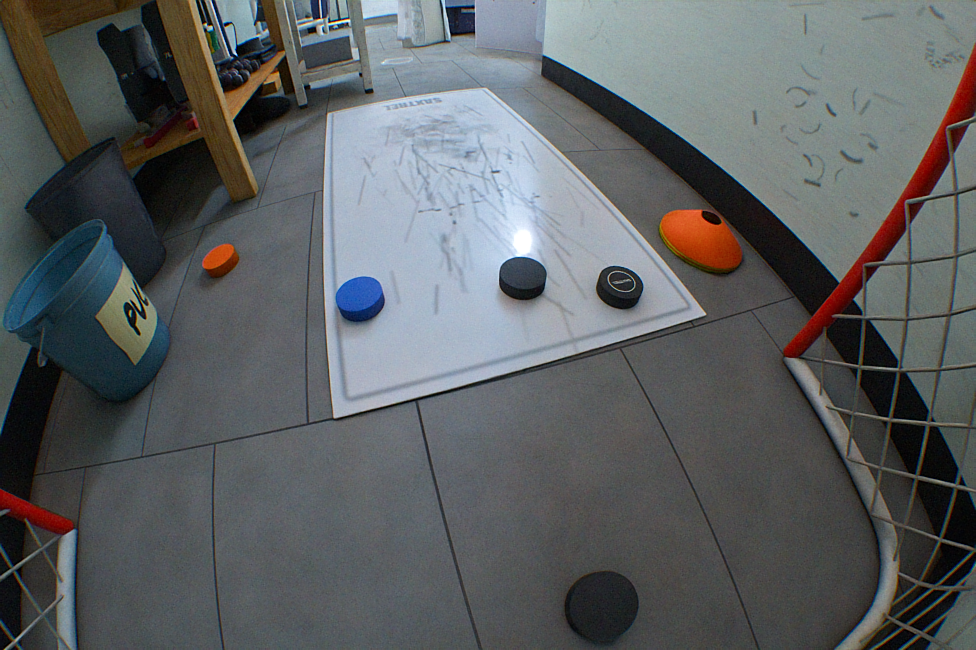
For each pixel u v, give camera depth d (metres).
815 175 0.487
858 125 0.361
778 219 0.606
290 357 0.537
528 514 0.405
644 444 0.451
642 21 0.750
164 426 0.460
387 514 0.406
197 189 0.901
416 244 0.676
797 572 0.325
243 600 0.331
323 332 0.564
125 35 0.429
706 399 0.485
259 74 0.958
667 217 0.708
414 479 0.431
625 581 0.333
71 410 0.463
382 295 0.575
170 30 0.443
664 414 0.475
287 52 1.034
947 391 0.298
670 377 0.509
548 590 0.353
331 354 0.533
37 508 0.271
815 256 0.540
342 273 0.635
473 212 0.734
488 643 0.320
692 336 0.552
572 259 0.648
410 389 0.499
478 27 1.731
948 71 0.162
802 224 0.552
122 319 0.425
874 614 0.242
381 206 0.756
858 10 0.250
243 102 0.768
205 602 0.321
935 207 0.273
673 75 0.744
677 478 0.421
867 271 0.328
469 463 0.444
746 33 0.490
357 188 0.807
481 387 0.506
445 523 0.400
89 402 0.476
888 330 0.409
